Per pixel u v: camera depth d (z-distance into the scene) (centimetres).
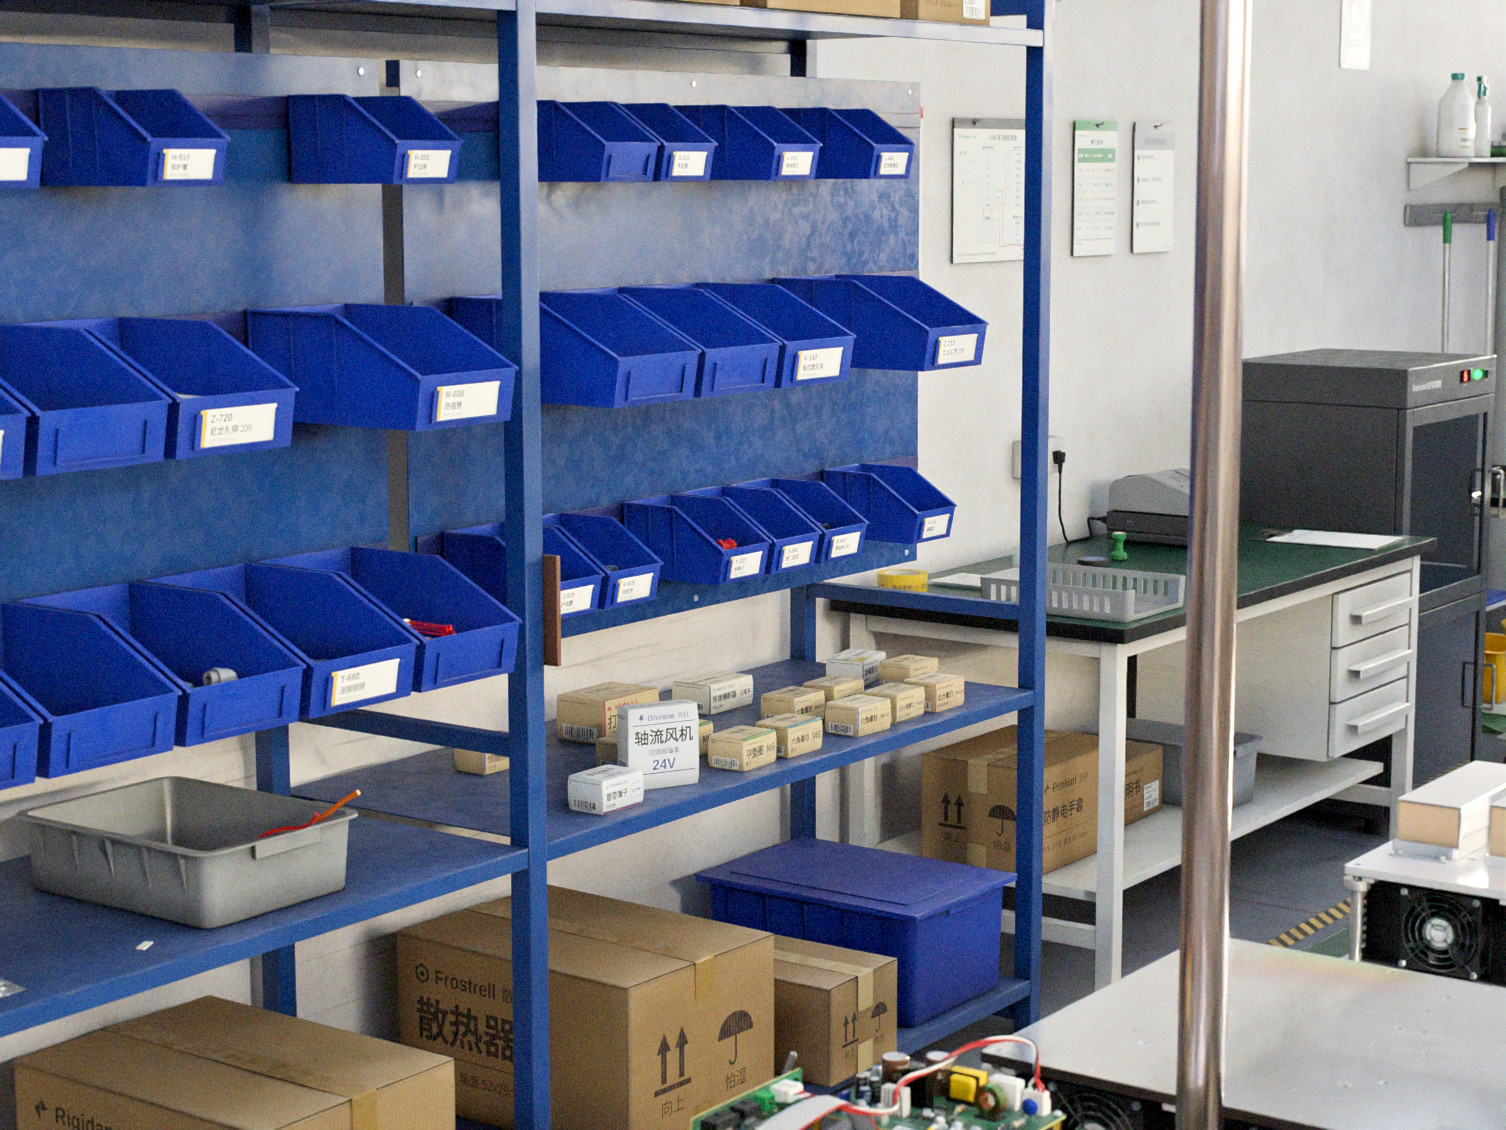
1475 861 301.5
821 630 568.0
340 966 457.7
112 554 363.0
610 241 443.3
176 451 327.3
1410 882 295.6
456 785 438.0
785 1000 467.0
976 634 549.5
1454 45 822.2
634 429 452.7
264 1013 409.9
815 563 465.0
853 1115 205.2
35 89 346.1
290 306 384.5
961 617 547.1
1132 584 558.7
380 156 371.8
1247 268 718.8
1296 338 747.6
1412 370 665.1
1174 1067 232.9
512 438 389.9
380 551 394.6
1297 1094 226.1
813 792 554.5
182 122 348.4
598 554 432.7
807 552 459.4
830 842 542.6
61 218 351.2
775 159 442.4
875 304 467.8
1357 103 767.6
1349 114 763.7
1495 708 740.9
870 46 564.4
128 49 357.9
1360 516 674.9
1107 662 531.7
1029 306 507.3
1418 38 799.2
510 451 390.4
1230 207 202.8
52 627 341.5
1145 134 664.1
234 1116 365.6
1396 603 635.3
